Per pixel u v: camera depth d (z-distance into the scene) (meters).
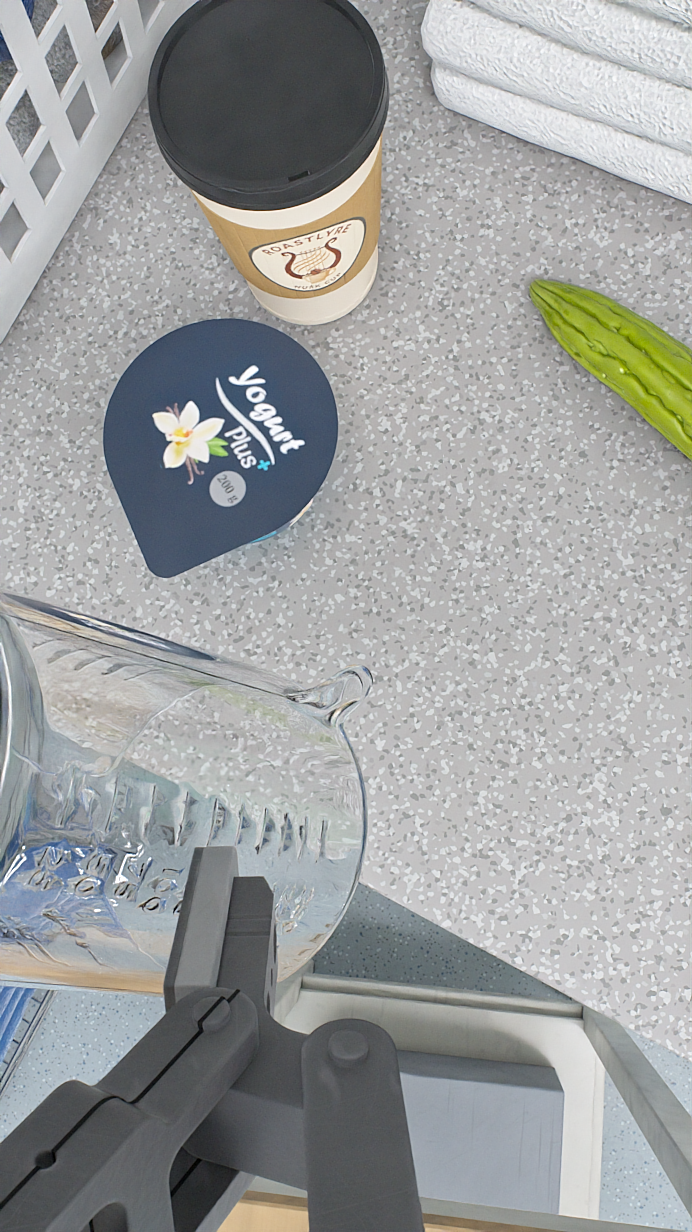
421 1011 1.203
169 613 0.533
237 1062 0.139
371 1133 0.125
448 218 0.554
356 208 0.450
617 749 0.500
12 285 0.543
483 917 0.493
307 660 0.522
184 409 0.486
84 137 0.539
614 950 0.485
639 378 0.496
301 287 0.498
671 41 0.442
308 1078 0.133
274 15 0.423
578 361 0.517
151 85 0.418
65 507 0.549
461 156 0.559
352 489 0.534
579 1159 1.161
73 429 0.555
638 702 0.502
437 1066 1.136
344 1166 0.121
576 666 0.508
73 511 0.548
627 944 0.485
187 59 0.423
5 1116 1.376
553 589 0.516
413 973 1.354
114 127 0.564
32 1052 1.386
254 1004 0.153
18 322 0.569
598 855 0.493
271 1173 0.142
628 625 0.509
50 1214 0.111
